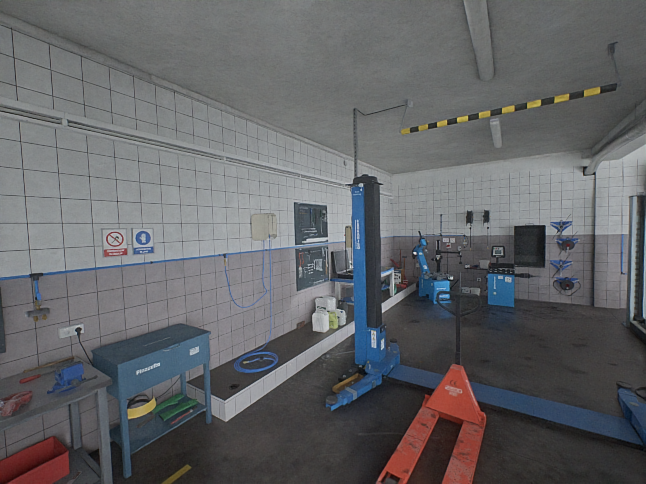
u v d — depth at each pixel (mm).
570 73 3053
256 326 4076
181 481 2160
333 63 2743
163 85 2941
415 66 2834
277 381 3447
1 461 1973
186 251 3192
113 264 2606
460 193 7704
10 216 2069
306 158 5056
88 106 2448
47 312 2199
